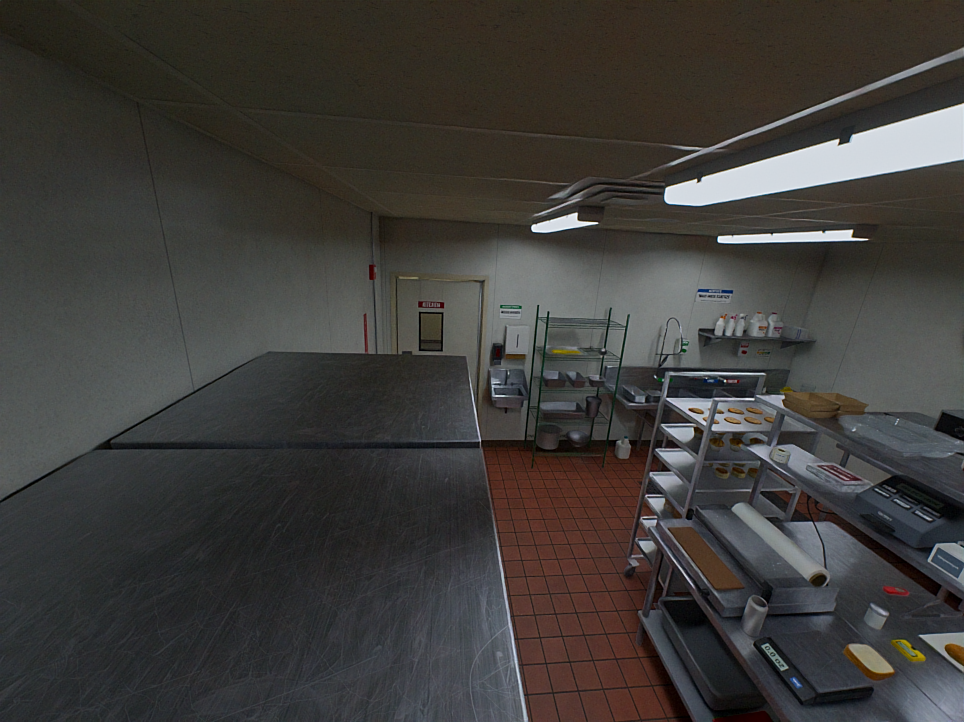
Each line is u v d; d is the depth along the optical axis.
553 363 4.340
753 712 1.786
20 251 0.609
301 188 1.751
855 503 1.500
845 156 0.708
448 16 0.469
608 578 2.801
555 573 2.820
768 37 0.479
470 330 4.185
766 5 0.420
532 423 4.554
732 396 4.296
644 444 4.795
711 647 2.098
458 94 0.702
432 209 2.801
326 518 0.565
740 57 0.528
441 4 0.447
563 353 3.950
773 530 1.847
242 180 1.252
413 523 0.564
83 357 0.718
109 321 0.771
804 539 2.092
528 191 1.760
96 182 0.737
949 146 0.583
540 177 1.424
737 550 1.888
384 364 1.313
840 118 0.714
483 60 0.572
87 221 0.720
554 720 1.932
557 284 4.062
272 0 0.456
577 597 2.632
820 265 4.279
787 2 0.414
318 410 0.927
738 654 1.474
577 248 3.965
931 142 0.587
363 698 0.344
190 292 1.011
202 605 0.423
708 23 0.457
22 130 0.608
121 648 0.375
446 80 0.647
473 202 2.268
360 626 0.408
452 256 3.870
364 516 0.573
